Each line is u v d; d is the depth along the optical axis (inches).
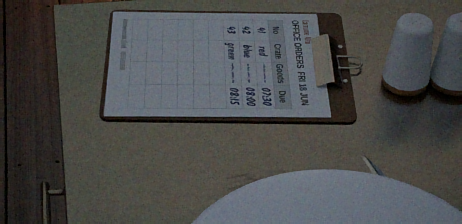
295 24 59.08
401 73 54.13
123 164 50.81
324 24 59.24
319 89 55.03
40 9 116.45
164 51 56.98
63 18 59.14
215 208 35.36
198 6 60.35
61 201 95.48
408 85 54.43
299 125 53.21
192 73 55.69
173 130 52.67
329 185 36.30
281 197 35.82
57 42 57.56
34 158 99.41
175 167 50.76
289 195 35.90
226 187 49.88
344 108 54.08
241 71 55.93
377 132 53.00
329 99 54.56
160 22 58.86
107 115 53.09
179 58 56.58
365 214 35.36
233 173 50.57
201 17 59.31
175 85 54.94
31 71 108.68
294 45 57.69
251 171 50.71
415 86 54.52
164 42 57.55
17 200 95.43
